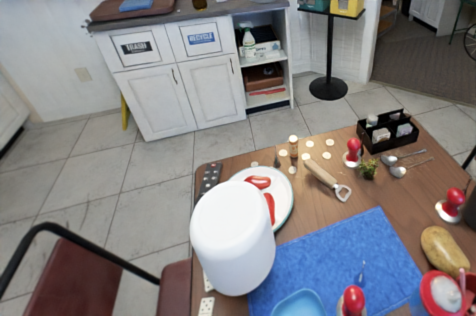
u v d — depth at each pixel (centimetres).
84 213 144.6
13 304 112.2
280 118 204.5
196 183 75.9
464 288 50.4
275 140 185.9
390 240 61.9
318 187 74.1
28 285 117.7
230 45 167.3
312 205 69.8
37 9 169.6
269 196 66.3
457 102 215.6
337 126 196.1
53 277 56.3
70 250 61.8
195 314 51.8
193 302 53.4
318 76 251.9
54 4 171.0
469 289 53.7
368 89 233.3
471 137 184.6
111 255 71.4
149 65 157.9
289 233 64.0
